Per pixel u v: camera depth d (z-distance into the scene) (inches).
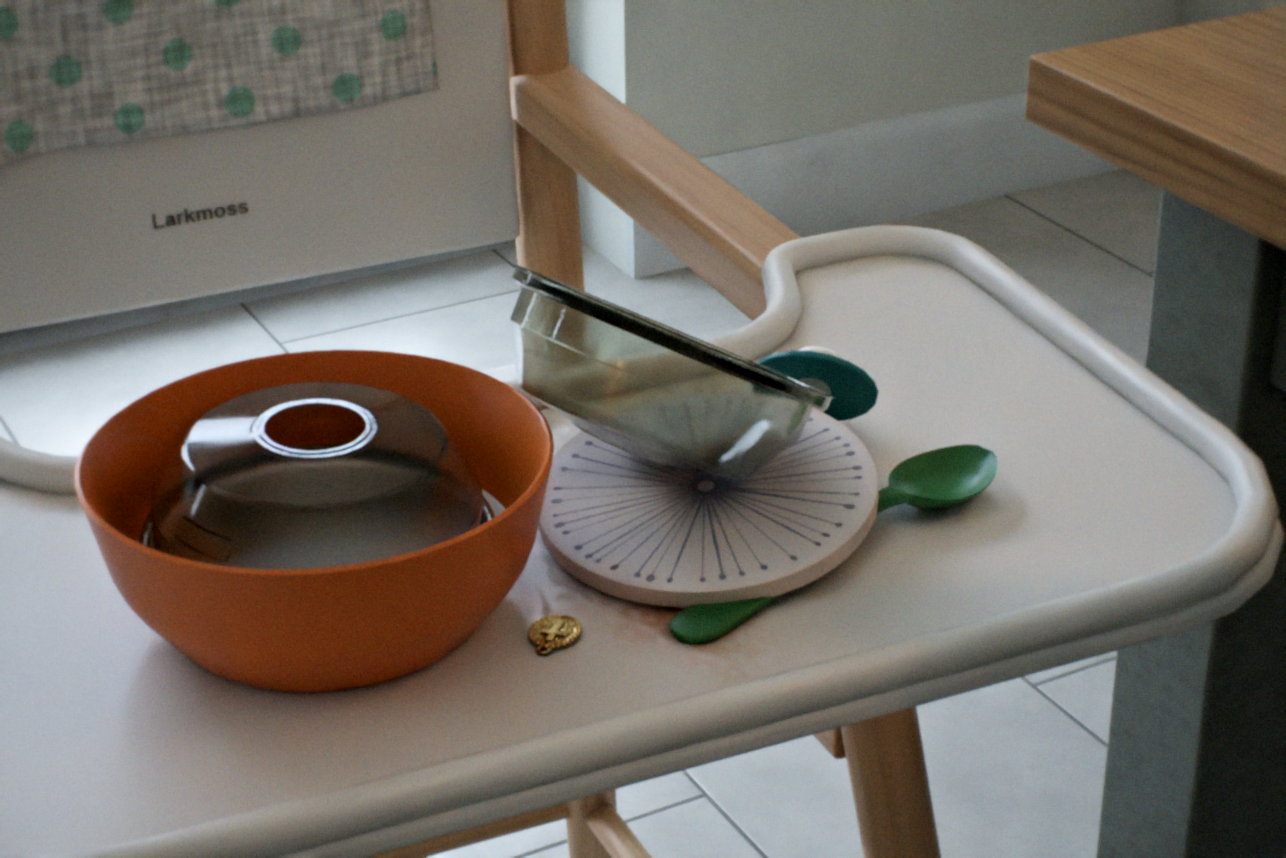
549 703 24.75
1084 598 25.76
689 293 101.37
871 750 37.57
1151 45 37.78
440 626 24.42
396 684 25.09
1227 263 36.73
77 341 97.65
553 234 44.76
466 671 25.30
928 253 34.88
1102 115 36.10
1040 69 37.22
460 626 24.72
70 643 25.85
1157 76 36.45
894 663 24.78
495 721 24.47
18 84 39.58
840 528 26.82
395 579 23.63
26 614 26.39
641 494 27.67
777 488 27.55
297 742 24.16
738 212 37.51
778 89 103.06
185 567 23.50
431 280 102.82
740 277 36.07
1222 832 41.50
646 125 41.05
